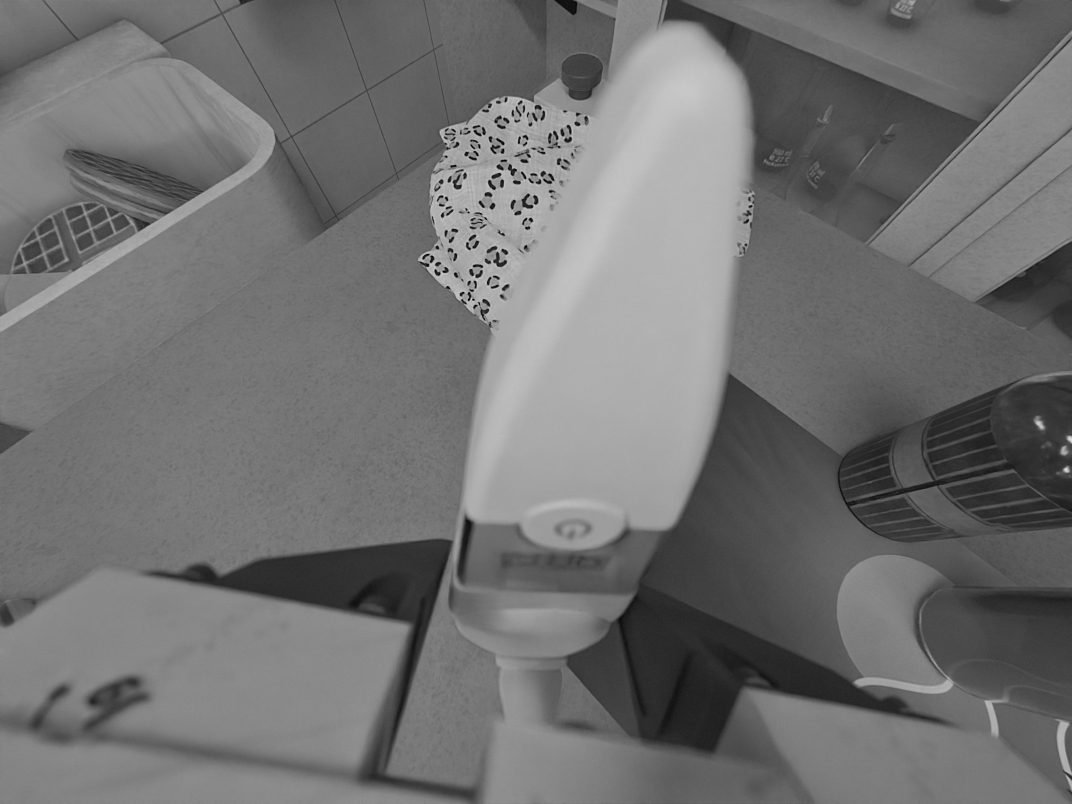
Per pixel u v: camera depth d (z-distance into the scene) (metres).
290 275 0.404
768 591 0.285
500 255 0.347
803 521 0.303
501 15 1.028
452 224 0.374
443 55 0.980
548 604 0.091
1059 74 0.374
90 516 0.317
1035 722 0.253
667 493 0.052
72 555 0.306
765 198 0.429
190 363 0.368
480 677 0.270
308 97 0.825
